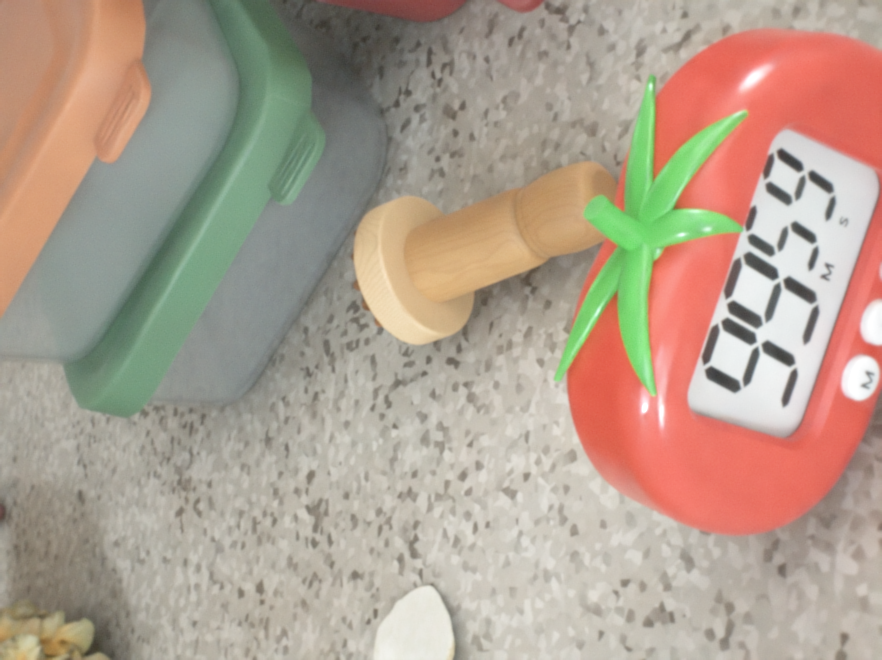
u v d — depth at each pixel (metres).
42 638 0.531
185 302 0.458
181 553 0.520
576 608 0.364
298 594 0.459
